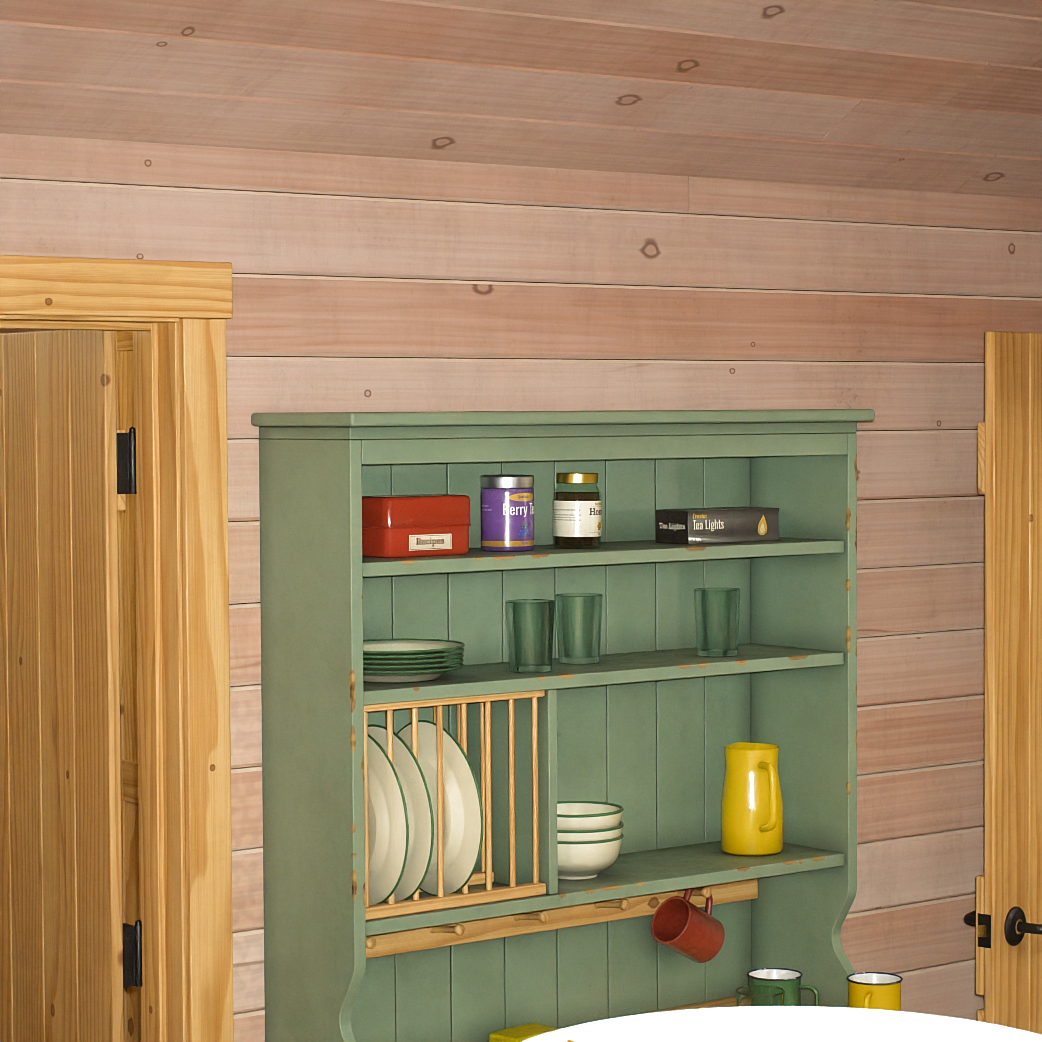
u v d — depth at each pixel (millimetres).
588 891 3970
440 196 4061
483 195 4110
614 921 4293
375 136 3931
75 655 3977
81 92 3589
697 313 4377
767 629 4420
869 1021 1458
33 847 4120
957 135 4524
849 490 4259
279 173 3887
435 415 3734
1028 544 4483
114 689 3896
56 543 4021
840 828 4294
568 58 3903
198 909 3823
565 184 4205
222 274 3814
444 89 3873
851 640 4271
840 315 4572
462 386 4096
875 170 4547
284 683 3838
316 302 3932
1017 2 4172
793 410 4145
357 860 3710
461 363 4094
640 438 3995
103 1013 3934
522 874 3984
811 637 4335
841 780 4289
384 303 4005
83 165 3696
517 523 3972
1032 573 4496
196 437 3798
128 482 3897
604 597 4260
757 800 4258
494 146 4067
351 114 3855
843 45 4123
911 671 4700
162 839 3857
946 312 4727
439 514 3863
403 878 3802
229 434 3849
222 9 3517
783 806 4401
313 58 3691
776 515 4275
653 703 4329
